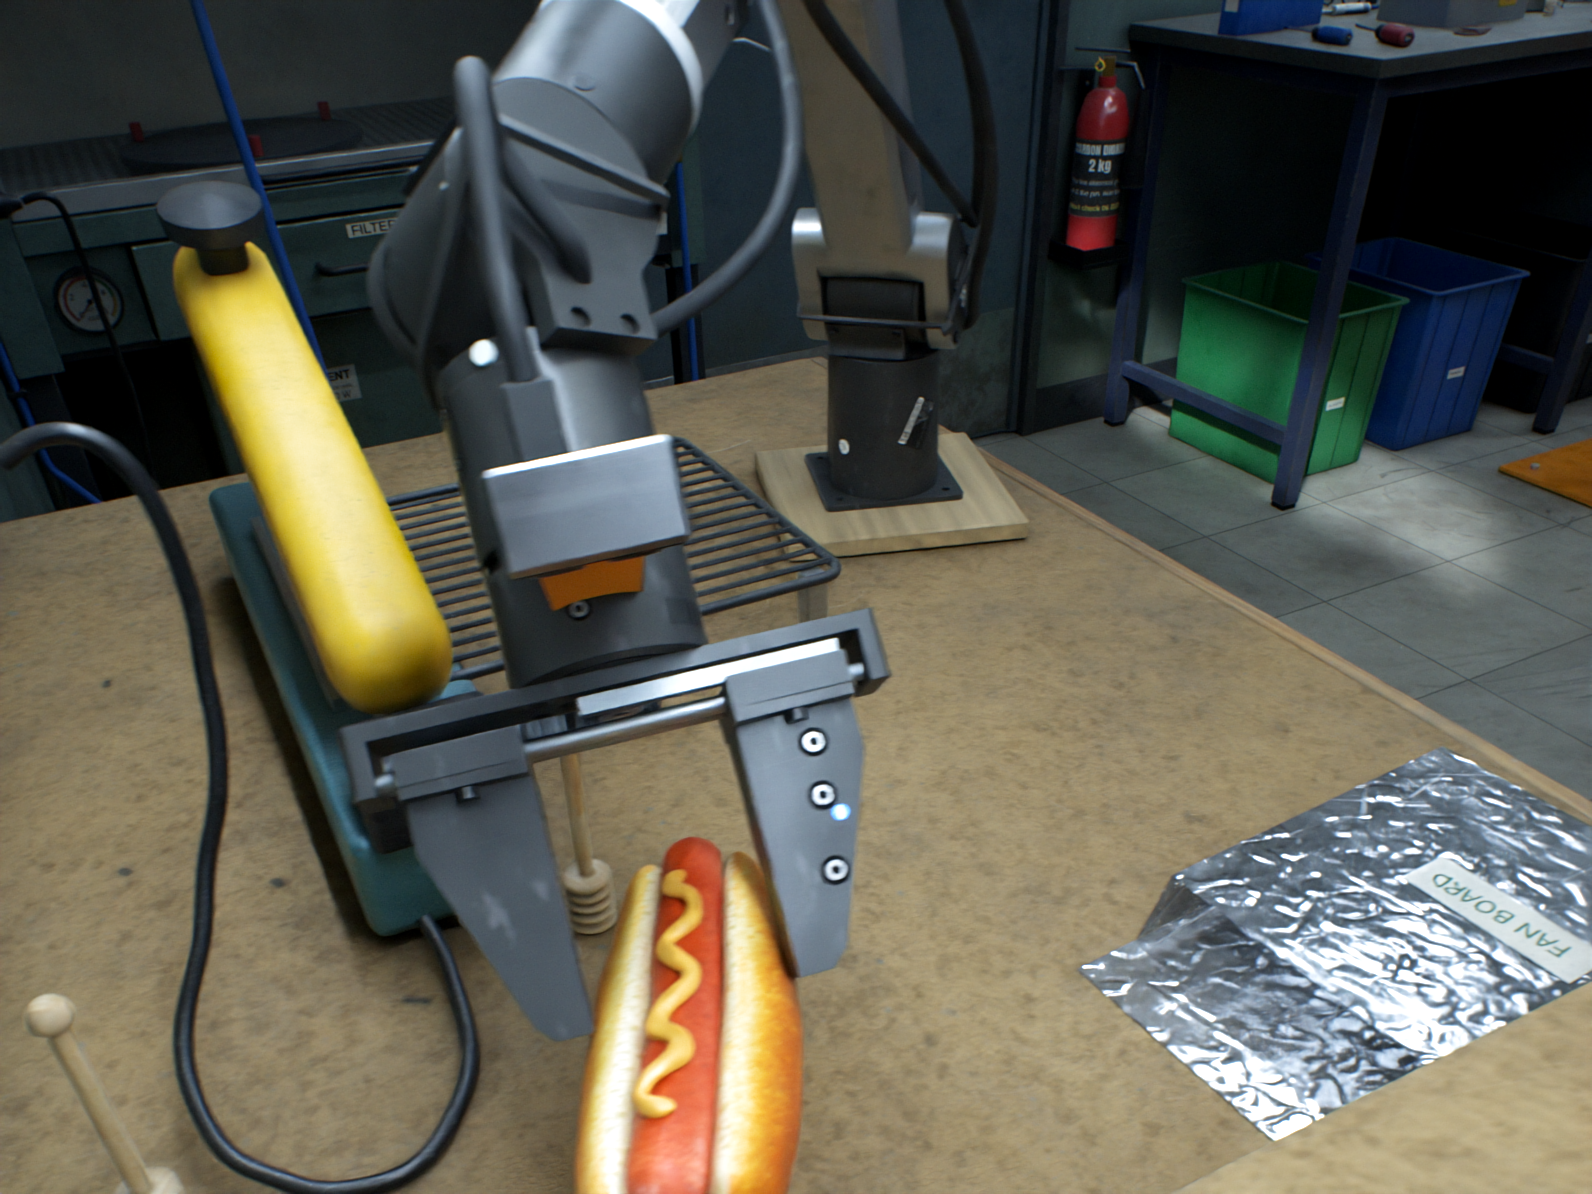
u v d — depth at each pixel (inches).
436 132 76.73
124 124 79.51
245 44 80.08
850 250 28.70
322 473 21.50
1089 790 23.89
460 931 21.45
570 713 14.58
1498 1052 12.36
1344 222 95.75
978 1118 18.00
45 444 15.29
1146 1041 19.01
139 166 68.34
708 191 100.07
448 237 13.25
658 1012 12.98
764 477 34.52
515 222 13.06
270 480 21.73
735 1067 12.41
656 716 14.12
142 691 27.92
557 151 13.01
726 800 24.05
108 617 30.66
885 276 29.27
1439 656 90.59
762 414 39.56
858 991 20.02
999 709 26.14
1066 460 120.02
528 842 13.65
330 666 19.86
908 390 31.08
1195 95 113.40
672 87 15.55
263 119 76.91
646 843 23.12
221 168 62.57
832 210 27.66
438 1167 17.68
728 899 14.94
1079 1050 18.92
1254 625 28.42
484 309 13.98
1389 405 117.57
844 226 28.02
